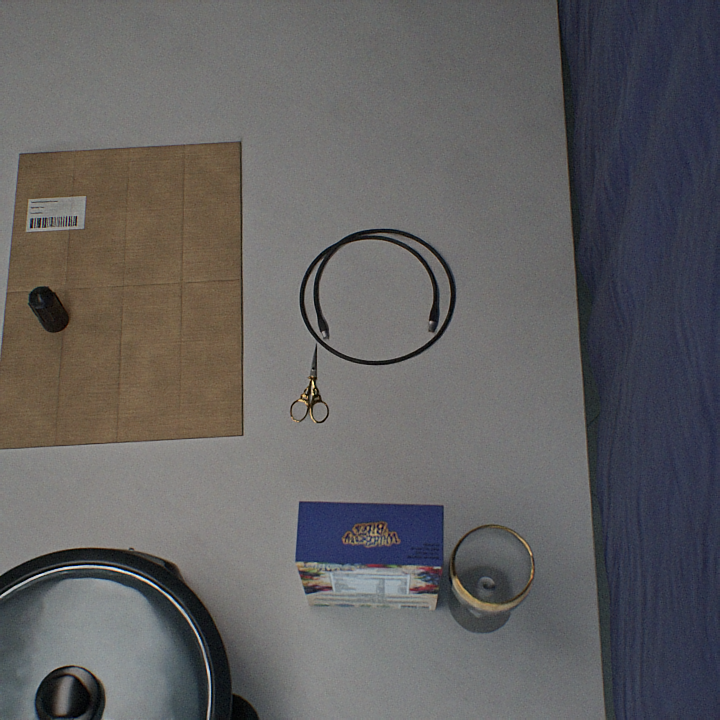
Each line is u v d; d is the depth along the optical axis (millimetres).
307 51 1549
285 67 1539
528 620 1216
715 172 825
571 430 1307
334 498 1279
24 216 1442
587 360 2284
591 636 1208
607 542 1222
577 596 1226
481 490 1279
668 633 946
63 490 1290
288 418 1321
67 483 1294
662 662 962
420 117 1499
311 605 1225
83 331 1371
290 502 1278
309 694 1189
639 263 1090
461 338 1360
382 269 1403
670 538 958
